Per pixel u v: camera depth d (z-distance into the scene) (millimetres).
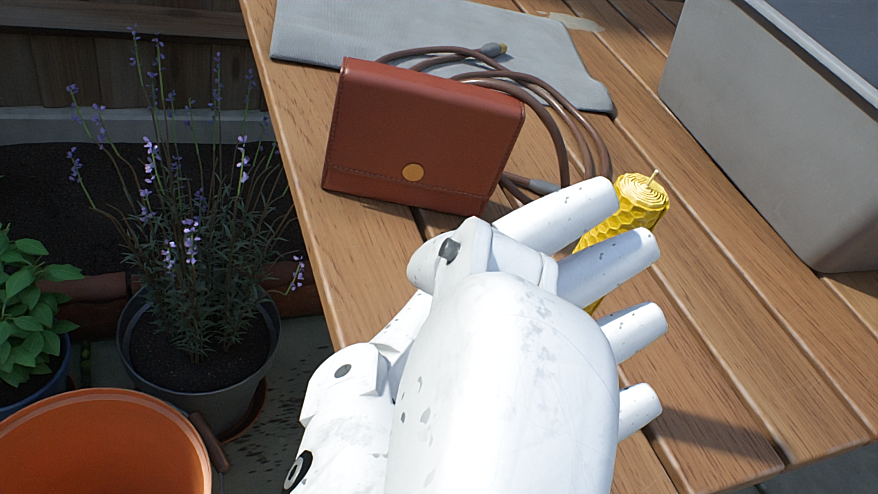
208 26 1152
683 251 437
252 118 1337
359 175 374
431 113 338
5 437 689
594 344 66
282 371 1099
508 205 422
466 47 566
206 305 846
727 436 331
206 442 744
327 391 117
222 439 968
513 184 399
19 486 744
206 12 1150
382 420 105
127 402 750
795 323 414
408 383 72
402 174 369
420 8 598
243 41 1194
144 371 851
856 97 405
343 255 351
